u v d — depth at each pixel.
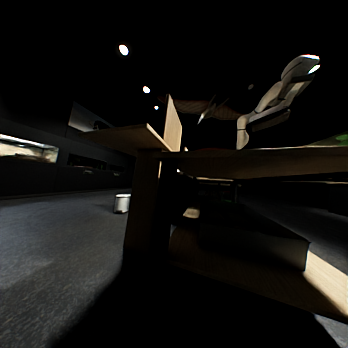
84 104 2.011
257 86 1.967
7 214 0.870
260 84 1.925
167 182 0.311
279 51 1.437
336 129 2.167
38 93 1.462
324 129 2.390
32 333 0.239
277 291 0.234
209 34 1.313
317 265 0.320
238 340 0.248
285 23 1.187
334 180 1.983
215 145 4.886
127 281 0.372
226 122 3.197
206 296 0.339
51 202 1.295
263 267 0.299
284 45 1.373
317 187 2.089
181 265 0.293
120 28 1.307
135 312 0.288
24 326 0.249
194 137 4.437
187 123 3.384
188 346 0.234
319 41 1.316
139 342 0.236
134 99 2.482
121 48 1.325
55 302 0.299
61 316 0.271
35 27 1.345
